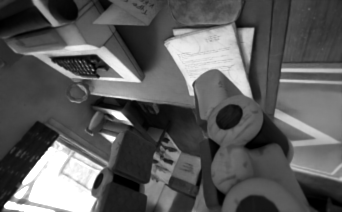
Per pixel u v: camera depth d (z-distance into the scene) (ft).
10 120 4.562
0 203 4.244
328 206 7.402
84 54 1.523
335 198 7.525
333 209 7.283
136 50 1.492
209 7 0.780
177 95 1.795
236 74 1.228
